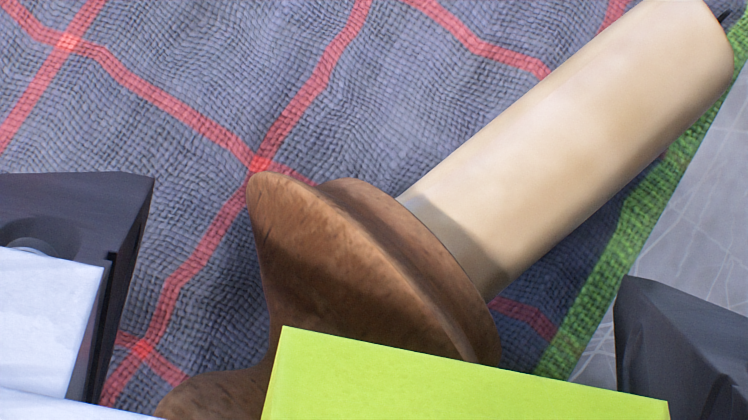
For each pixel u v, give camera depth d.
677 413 0.184
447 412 0.125
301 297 0.201
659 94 0.216
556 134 0.213
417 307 0.192
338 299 0.198
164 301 0.230
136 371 0.227
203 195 0.233
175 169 0.234
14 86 0.233
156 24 0.238
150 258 0.231
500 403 0.128
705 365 0.178
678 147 0.243
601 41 0.221
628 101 0.215
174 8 0.239
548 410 0.128
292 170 0.236
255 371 0.204
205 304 0.230
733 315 0.208
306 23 0.240
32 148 0.232
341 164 0.237
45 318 0.144
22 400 0.133
